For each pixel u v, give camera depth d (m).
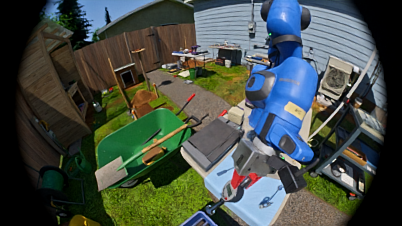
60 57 1.606
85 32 10.511
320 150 0.931
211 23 4.188
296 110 0.157
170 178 1.142
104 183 0.560
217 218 0.777
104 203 0.802
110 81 3.542
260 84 0.223
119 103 2.587
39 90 0.764
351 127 1.178
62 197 0.510
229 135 0.594
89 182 0.969
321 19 1.459
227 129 0.628
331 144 1.114
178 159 1.343
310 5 1.467
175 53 3.290
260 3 2.437
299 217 0.590
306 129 0.626
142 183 1.078
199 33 4.961
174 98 2.532
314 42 1.930
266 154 0.186
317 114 1.685
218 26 4.041
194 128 1.751
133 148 1.087
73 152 1.318
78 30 9.528
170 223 0.748
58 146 1.097
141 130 1.150
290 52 0.259
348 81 1.326
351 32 0.971
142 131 1.157
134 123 1.102
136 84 3.495
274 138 0.166
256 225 0.301
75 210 0.605
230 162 0.537
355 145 0.531
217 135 0.601
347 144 0.479
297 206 0.687
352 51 1.159
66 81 1.978
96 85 3.203
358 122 0.400
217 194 0.459
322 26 1.537
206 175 0.495
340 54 1.475
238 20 3.308
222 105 2.191
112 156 0.848
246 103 0.880
